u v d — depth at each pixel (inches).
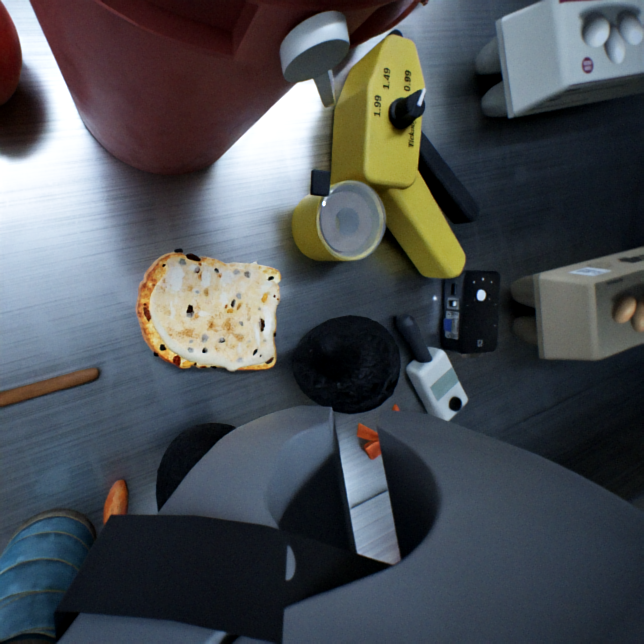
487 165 12.93
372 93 9.20
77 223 8.74
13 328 8.40
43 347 8.62
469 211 11.05
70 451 8.90
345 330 9.89
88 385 8.97
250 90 4.46
